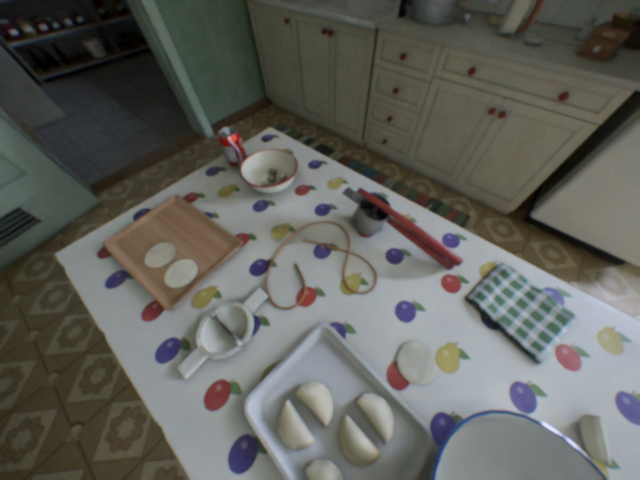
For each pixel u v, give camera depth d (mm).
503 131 1290
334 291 538
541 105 1119
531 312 502
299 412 411
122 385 1079
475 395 425
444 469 357
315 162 797
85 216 1651
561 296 527
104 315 511
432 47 1248
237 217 664
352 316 506
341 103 1870
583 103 1033
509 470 367
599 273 1375
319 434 394
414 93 1463
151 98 2607
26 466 928
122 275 565
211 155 2027
